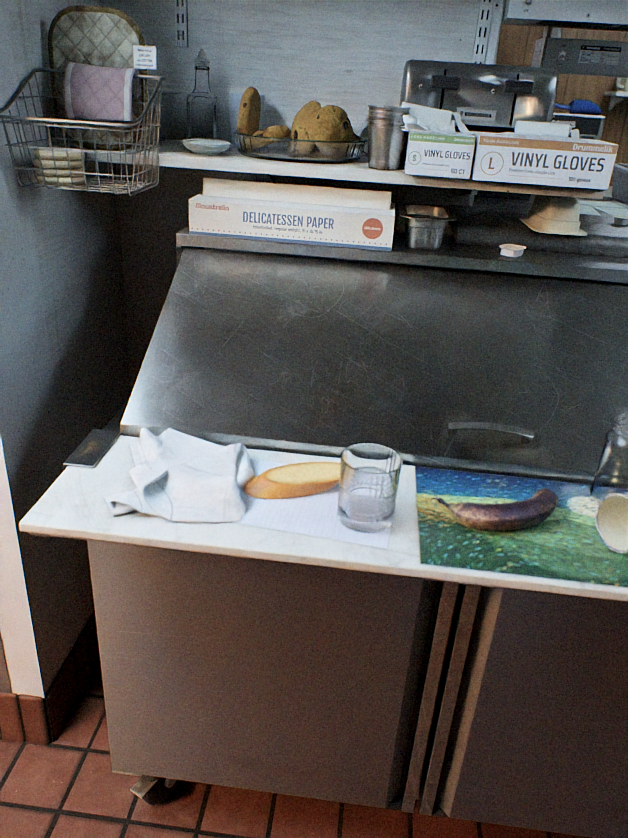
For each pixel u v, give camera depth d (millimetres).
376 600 1082
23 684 1533
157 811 1474
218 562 1083
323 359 1167
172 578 1107
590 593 813
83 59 1242
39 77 1253
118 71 1217
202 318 1225
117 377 1803
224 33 1500
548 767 1207
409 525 906
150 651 1186
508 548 867
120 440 1068
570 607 1048
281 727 1236
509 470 1045
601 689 1114
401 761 1276
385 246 1291
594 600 1037
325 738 1236
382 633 1111
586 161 1190
